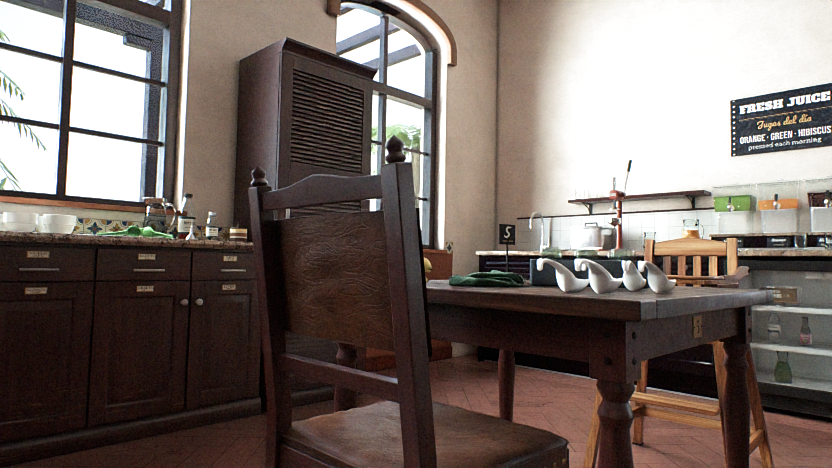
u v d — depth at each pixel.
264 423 2.706
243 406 2.799
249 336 2.827
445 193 4.726
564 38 4.831
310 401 3.090
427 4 4.627
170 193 3.160
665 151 4.168
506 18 5.287
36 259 2.178
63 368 2.238
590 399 3.330
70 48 2.839
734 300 1.241
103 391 2.335
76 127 2.860
